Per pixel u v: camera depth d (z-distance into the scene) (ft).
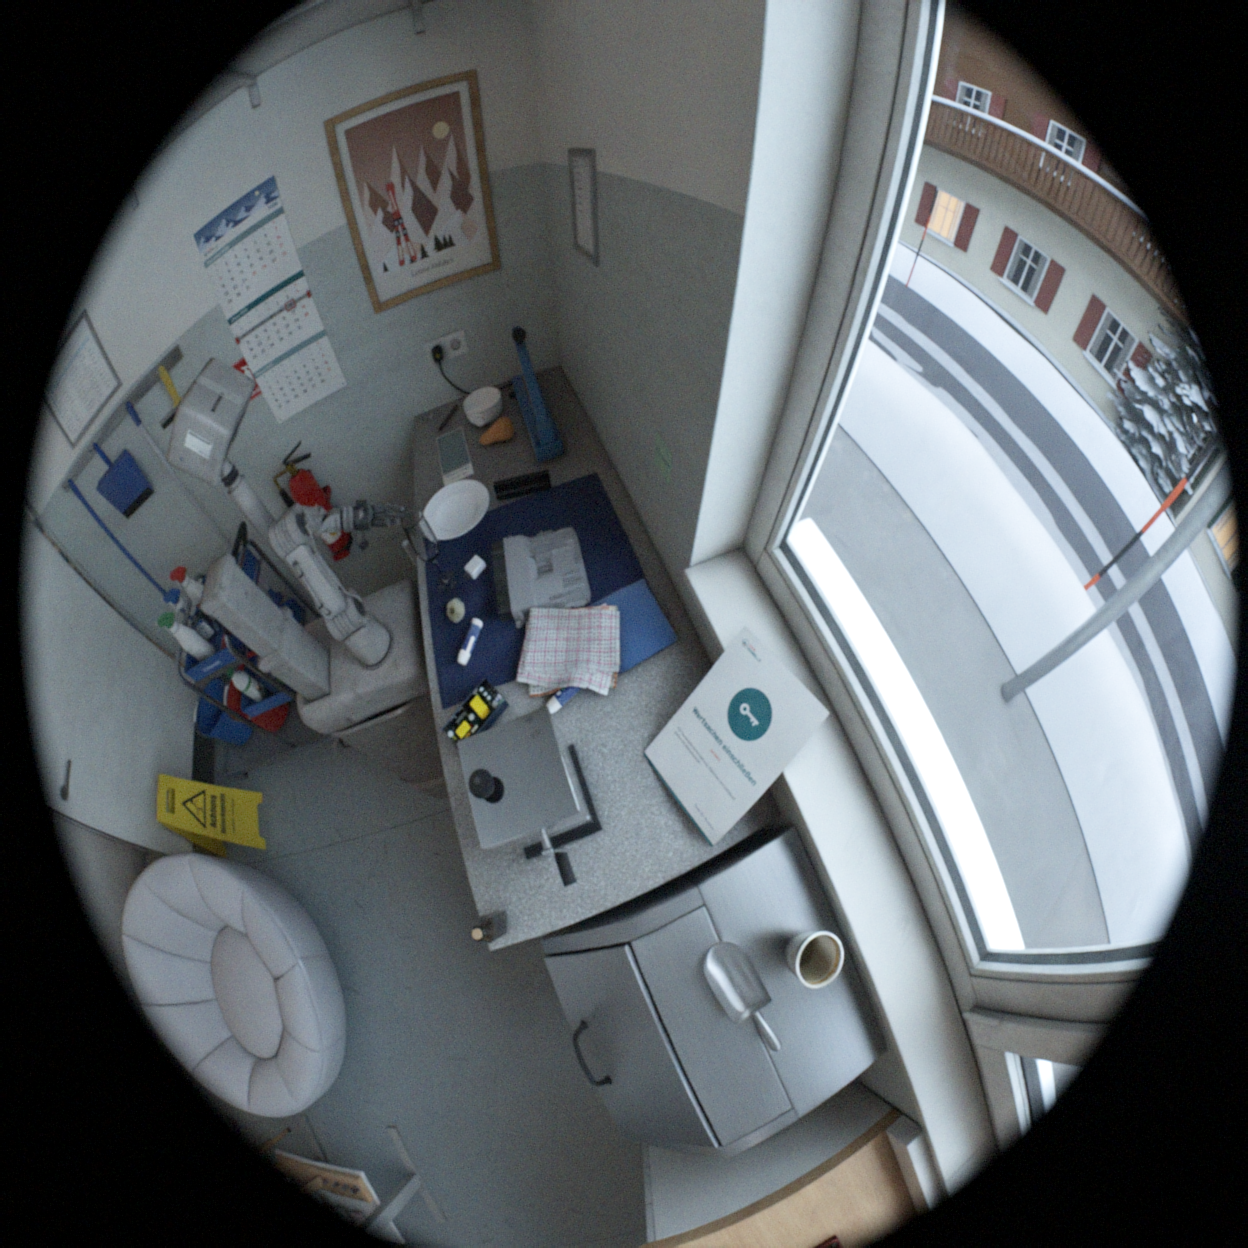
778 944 1.709
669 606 2.963
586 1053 1.771
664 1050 1.444
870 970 1.390
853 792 1.895
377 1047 2.918
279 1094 1.367
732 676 2.269
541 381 4.484
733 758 2.142
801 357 1.583
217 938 2.343
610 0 0.842
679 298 1.653
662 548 3.080
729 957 1.678
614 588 3.031
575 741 2.478
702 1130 1.151
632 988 1.659
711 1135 1.119
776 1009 1.513
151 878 1.742
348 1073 2.551
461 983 3.641
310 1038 2.041
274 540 1.862
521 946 3.975
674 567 2.942
